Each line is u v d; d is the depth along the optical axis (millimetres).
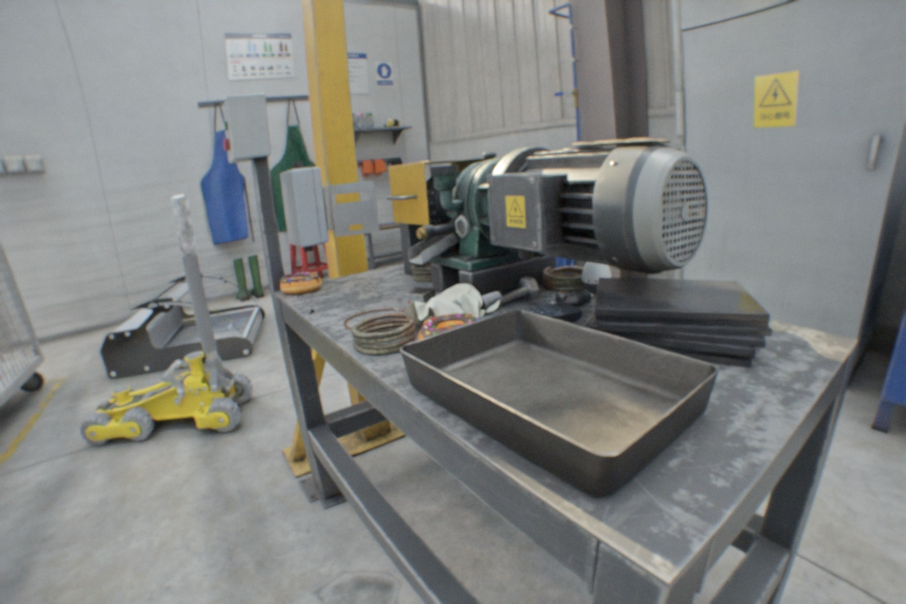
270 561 991
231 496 1235
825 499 989
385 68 4135
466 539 1053
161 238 3338
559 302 747
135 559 977
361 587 919
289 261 4042
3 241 2687
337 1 1120
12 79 2551
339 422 1193
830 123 1305
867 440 1184
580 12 2265
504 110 3587
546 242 631
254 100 921
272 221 1043
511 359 581
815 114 1335
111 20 2769
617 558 272
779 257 1572
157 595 876
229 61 3313
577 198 619
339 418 1194
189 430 1615
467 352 584
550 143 3253
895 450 1127
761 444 351
